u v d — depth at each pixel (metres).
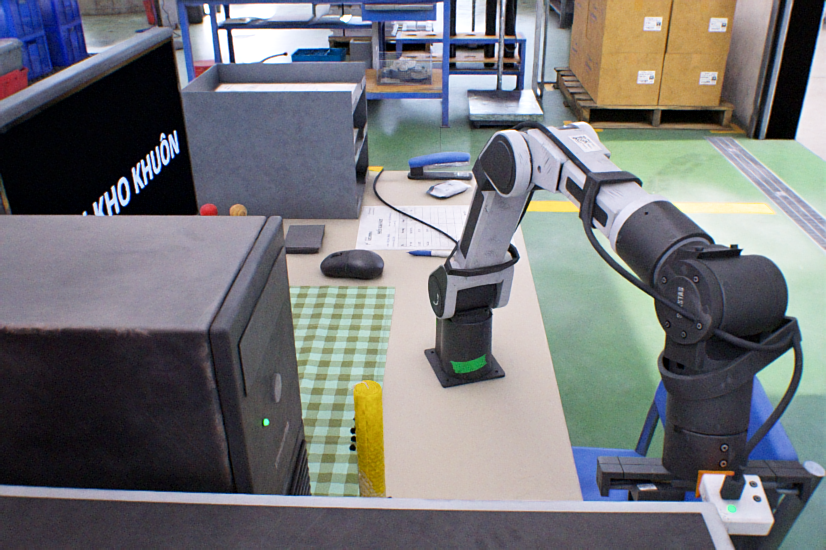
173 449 0.463
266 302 0.509
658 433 1.987
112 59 0.843
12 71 4.815
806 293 2.673
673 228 0.517
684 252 0.497
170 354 0.428
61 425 0.458
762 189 3.619
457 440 0.869
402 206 1.515
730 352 0.497
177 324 0.424
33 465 0.475
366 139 1.644
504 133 0.669
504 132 0.672
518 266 1.271
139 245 0.521
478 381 0.972
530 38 7.411
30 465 0.475
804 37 4.061
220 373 0.433
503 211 0.797
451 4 5.048
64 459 0.472
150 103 0.955
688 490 0.521
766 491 0.507
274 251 0.539
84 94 0.773
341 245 1.352
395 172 1.701
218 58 5.027
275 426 0.547
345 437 0.874
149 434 0.458
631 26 4.267
